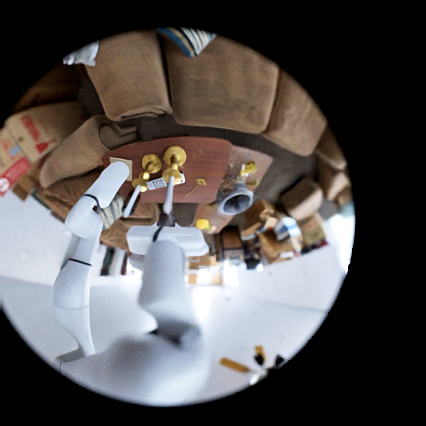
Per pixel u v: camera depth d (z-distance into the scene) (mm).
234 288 3127
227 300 2180
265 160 335
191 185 401
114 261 3342
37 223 774
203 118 261
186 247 182
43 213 917
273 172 598
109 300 1615
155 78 94
